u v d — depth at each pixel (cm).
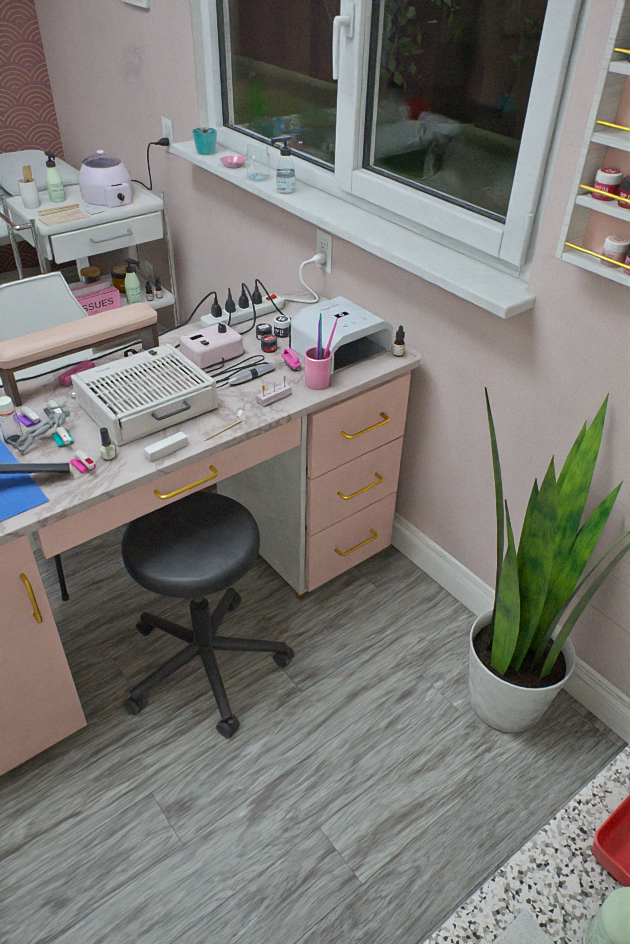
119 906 159.2
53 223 248.2
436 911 159.5
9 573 146.1
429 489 219.5
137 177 296.4
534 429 176.9
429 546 229.2
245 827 172.5
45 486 150.2
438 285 170.8
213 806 176.2
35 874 164.0
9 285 213.4
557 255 145.2
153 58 252.1
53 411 162.5
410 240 184.9
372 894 161.9
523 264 164.2
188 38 230.9
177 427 166.8
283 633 216.3
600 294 149.0
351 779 182.0
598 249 144.6
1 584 146.3
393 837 171.4
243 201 241.0
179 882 163.1
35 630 158.5
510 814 176.1
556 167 146.1
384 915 158.7
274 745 188.6
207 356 184.5
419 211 181.5
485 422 189.5
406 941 155.0
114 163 266.1
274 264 240.4
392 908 159.8
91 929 155.8
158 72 252.9
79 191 274.6
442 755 187.4
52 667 167.7
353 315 189.3
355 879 164.2
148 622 209.9
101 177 258.2
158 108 262.2
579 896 78.8
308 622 219.6
